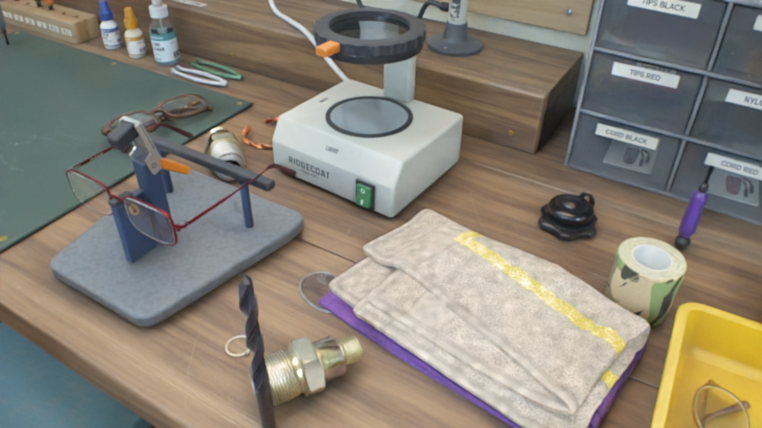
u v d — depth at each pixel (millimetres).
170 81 797
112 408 799
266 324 461
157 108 694
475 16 781
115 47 899
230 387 413
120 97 757
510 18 743
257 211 548
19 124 698
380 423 393
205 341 446
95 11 947
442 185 618
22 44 901
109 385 428
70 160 635
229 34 818
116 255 495
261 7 841
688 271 518
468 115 687
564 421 372
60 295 480
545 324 423
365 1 856
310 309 474
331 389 414
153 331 452
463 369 406
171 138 676
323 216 572
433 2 716
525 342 409
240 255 499
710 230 565
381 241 520
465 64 689
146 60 866
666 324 467
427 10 812
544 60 704
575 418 372
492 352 409
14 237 530
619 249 460
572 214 541
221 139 614
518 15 736
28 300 475
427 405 404
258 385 359
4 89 774
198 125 701
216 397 406
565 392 372
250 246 508
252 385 402
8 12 972
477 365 402
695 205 512
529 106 641
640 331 411
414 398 409
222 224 532
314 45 740
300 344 399
